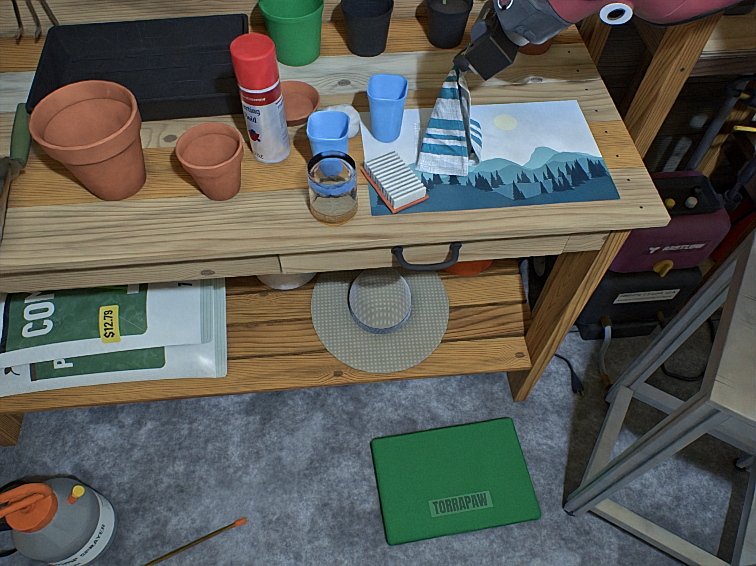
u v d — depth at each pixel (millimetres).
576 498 1369
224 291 1493
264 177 941
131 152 850
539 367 1446
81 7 1114
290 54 1077
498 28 727
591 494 1300
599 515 1469
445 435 1546
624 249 1415
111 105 878
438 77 1088
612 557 1415
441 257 990
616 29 1392
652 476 1525
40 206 903
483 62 746
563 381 1673
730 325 905
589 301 1585
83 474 1515
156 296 1302
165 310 1290
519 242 975
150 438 1569
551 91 1068
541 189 931
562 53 1133
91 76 1076
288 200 914
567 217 900
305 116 991
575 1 653
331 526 1449
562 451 1560
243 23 1109
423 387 1659
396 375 1432
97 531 1328
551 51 1136
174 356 1402
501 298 1561
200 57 1111
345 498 1487
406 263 939
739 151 1479
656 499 1492
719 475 1528
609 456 1415
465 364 1451
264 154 943
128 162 856
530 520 1444
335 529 1445
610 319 1657
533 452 1557
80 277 946
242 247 862
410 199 898
